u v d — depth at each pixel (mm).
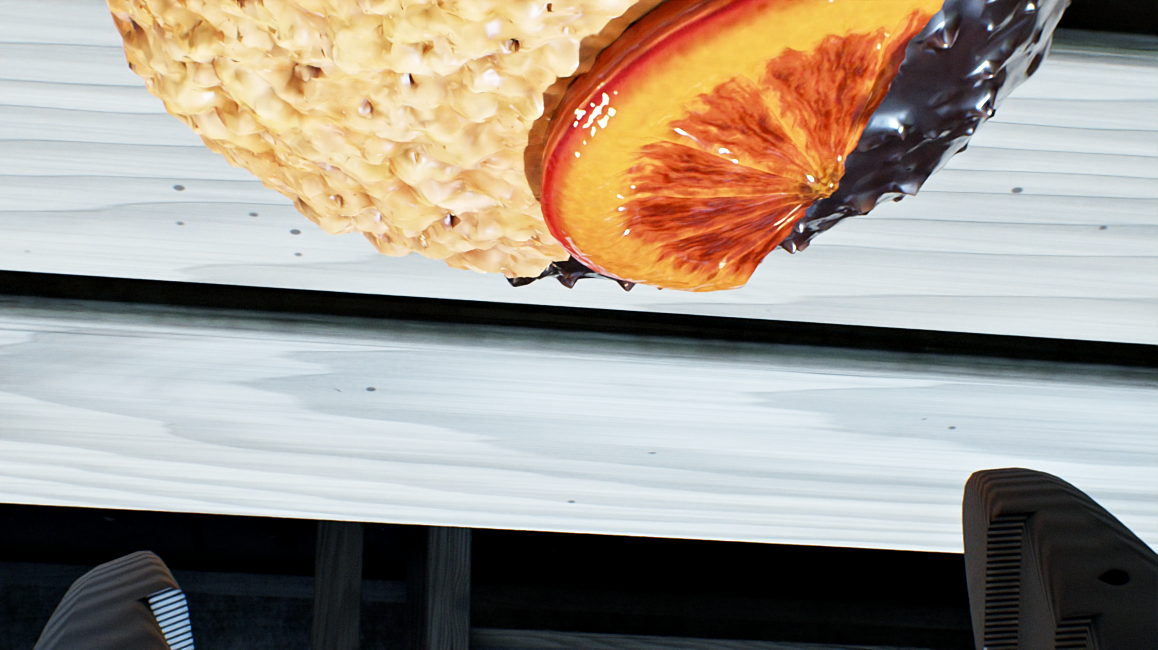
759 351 278
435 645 2209
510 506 318
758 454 302
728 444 299
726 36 169
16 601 2798
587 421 293
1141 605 118
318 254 252
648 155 182
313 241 250
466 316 273
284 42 178
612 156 181
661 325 276
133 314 268
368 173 193
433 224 203
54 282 268
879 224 246
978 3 179
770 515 321
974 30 182
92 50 216
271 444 299
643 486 312
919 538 329
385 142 188
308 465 306
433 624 2216
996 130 229
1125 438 297
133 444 299
